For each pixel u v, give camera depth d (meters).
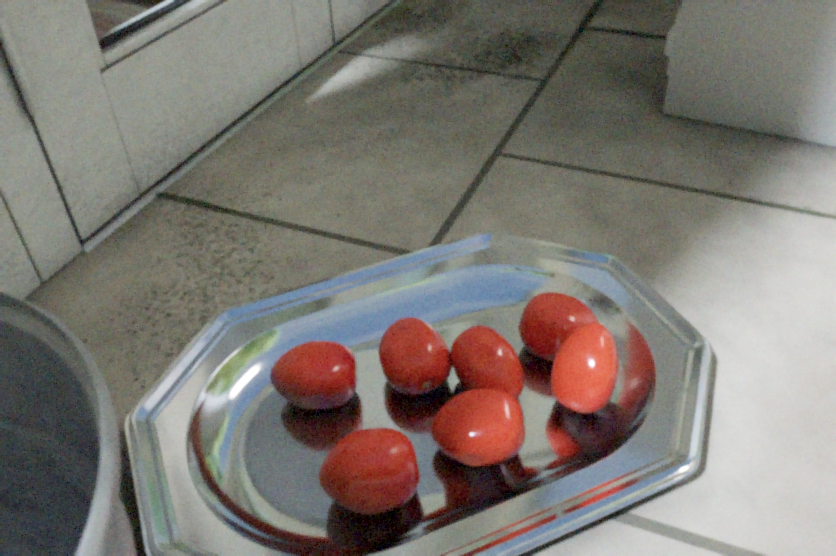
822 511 0.505
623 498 0.485
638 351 0.610
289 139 0.950
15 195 0.678
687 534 0.497
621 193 0.825
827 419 0.567
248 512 0.517
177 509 0.498
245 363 0.618
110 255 0.770
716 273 0.711
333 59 1.147
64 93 0.703
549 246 0.701
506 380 0.558
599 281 0.668
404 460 0.495
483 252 0.707
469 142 0.926
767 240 0.748
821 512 0.504
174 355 0.651
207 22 0.874
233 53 0.934
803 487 0.521
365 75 1.095
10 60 0.630
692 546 0.490
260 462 0.557
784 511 0.507
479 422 0.519
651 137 0.921
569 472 0.518
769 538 0.491
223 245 0.776
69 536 0.412
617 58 1.113
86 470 0.351
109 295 0.719
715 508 0.511
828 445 0.548
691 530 0.499
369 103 1.022
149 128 0.826
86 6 0.707
